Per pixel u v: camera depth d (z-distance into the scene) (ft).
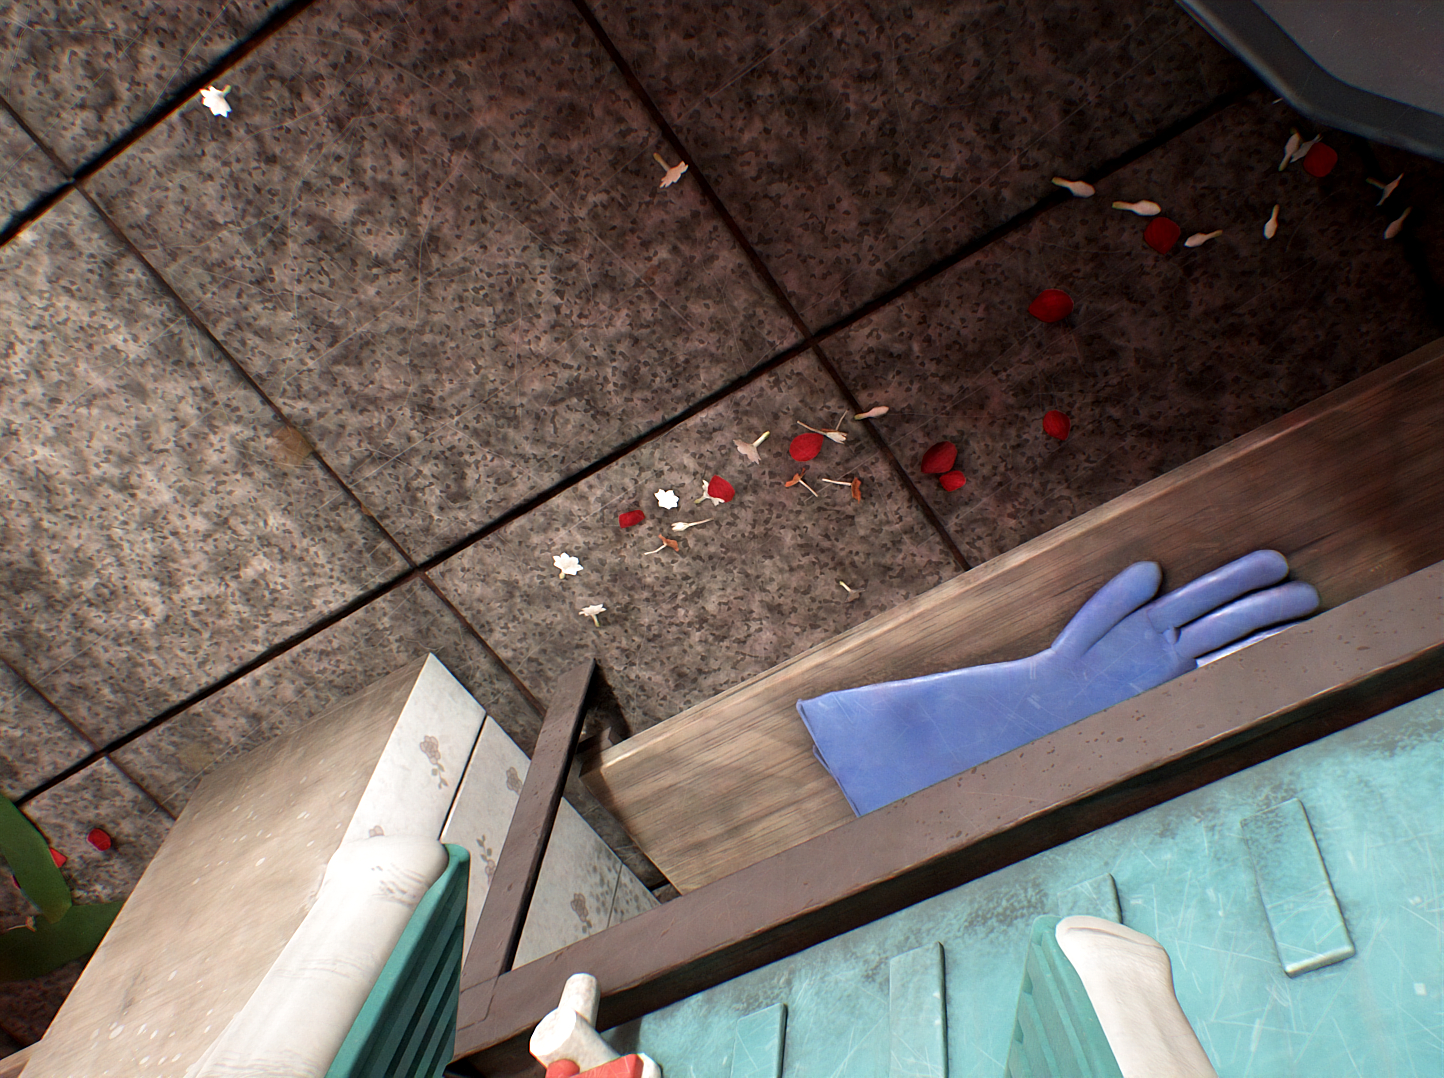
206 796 3.274
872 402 2.764
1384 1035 1.481
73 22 2.518
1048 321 2.638
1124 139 2.471
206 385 2.865
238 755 3.359
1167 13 2.361
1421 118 1.597
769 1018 2.021
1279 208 2.509
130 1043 2.505
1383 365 2.639
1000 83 2.440
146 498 3.014
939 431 2.782
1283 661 1.858
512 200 2.617
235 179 2.641
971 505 2.859
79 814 3.500
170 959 2.684
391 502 2.969
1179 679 1.949
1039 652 2.748
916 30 2.408
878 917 2.101
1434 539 2.555
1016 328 2.662
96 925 3.677
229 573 3.095
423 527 2.993
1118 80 2.422
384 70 2.516
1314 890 1.650
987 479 2.827
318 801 2.858
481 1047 2.246
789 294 2.667
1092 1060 0.415
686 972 2.193
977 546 2.907
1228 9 1.556
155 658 3.231
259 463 2.947
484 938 2.486
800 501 2.887
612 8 2.431
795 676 2.824
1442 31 1.547
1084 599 2.679
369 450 2.910
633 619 3.068
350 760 2.927
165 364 2.848
